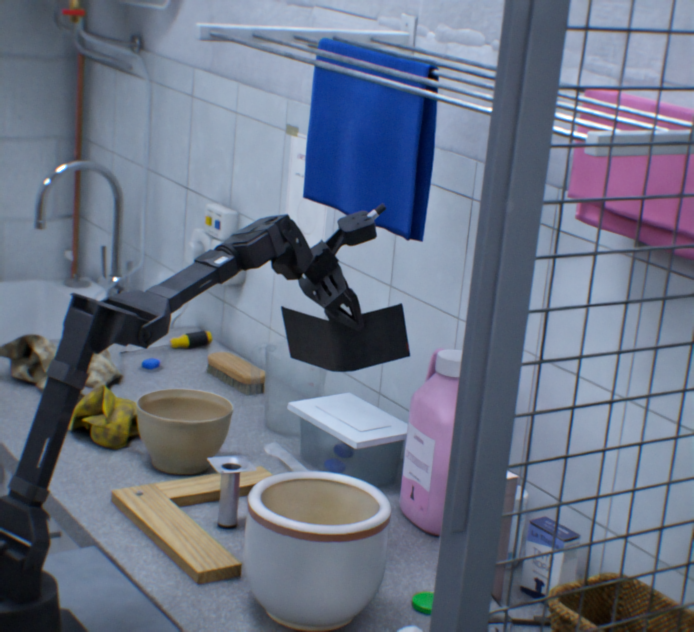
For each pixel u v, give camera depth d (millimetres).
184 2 3065
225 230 2918
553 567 1998
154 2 3186
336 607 1843
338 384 2658
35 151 3531
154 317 1768
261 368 2901
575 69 2060
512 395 1272
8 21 3402
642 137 1492
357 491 1966
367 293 2551
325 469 2419
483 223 1234
